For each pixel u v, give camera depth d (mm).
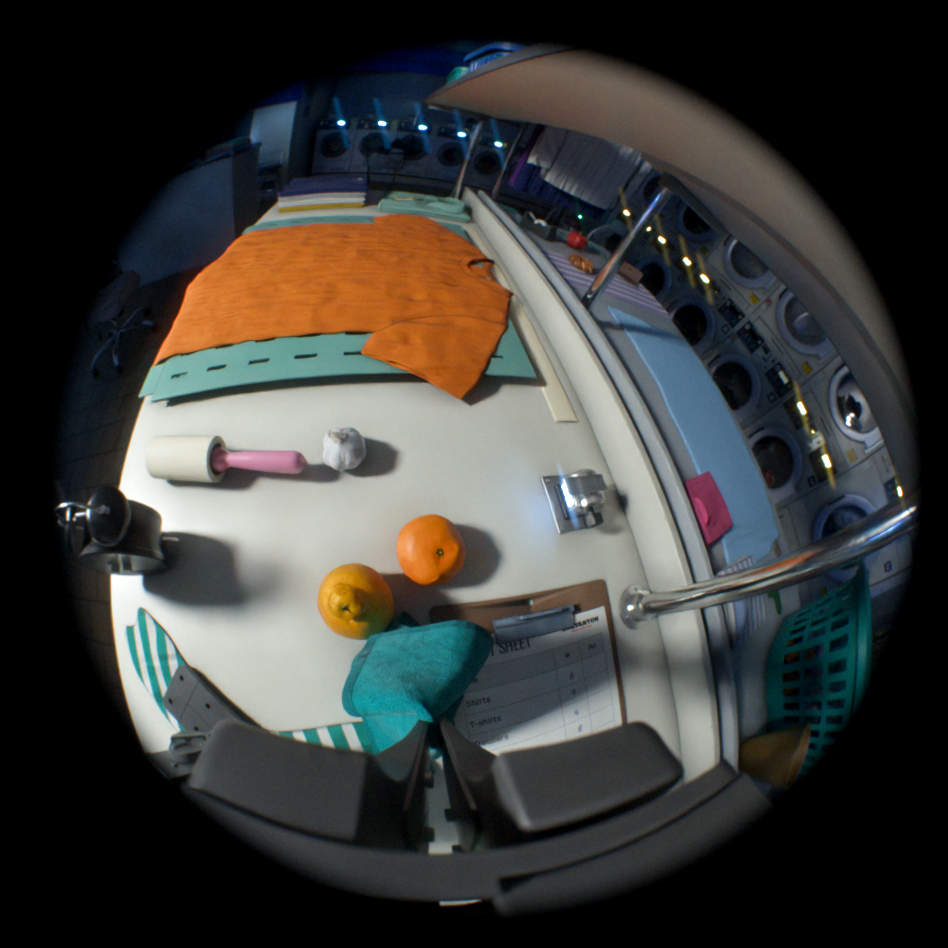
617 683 306
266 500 272
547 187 799
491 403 433
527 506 378
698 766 235
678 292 2425
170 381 246
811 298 207
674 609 291
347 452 290
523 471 399
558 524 377
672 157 179
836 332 190
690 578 332
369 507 312
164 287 1183
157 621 162
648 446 445
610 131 216
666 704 311
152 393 229
